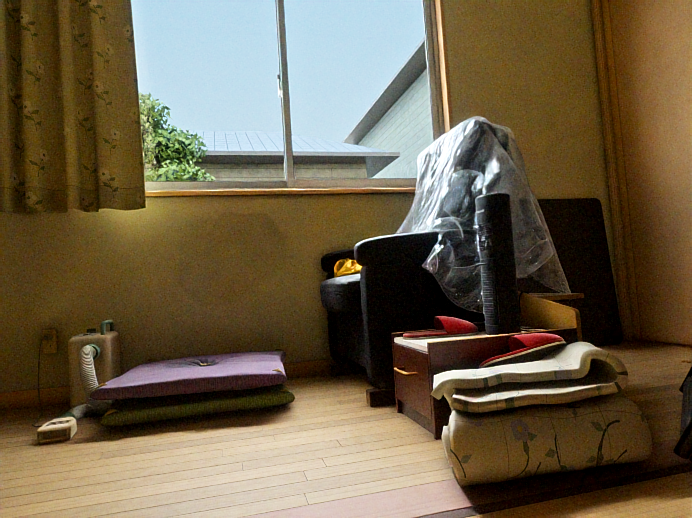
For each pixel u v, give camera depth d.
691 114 2.163
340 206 2.228
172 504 0.913
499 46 2.505
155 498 0.945
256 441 1.259
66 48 1.865
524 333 1.264
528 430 0.888
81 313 1.927
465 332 1.379
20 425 1.581
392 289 1.559
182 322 2.020
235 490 0.958
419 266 1.589
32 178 1.811
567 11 2.630
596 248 2.511
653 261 2.391
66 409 1.773
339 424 1.364
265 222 2.136
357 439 1.223
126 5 1.979
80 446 1.312
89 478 1.073
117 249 1.977
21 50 1.833
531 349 1.162
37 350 1.879
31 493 1.009
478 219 1.379
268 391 1.563
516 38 2.535
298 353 2.132
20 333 1.868
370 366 1.534
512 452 0.861
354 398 1.661
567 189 2.548
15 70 1.892
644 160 2.413
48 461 1.205
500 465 0.851
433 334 1.371
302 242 2.172
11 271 1.876
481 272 1.377
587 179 2.585
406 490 0.909
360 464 1.054
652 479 0.892
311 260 2.176
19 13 1.913
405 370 1.360
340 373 2.087
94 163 1.934
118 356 1.860
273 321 2.115
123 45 1.975
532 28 2.565
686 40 2.170
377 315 1.541
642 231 2.445
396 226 2.291
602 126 2.634
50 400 1.872
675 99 2.235
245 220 2.115
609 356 0.997
